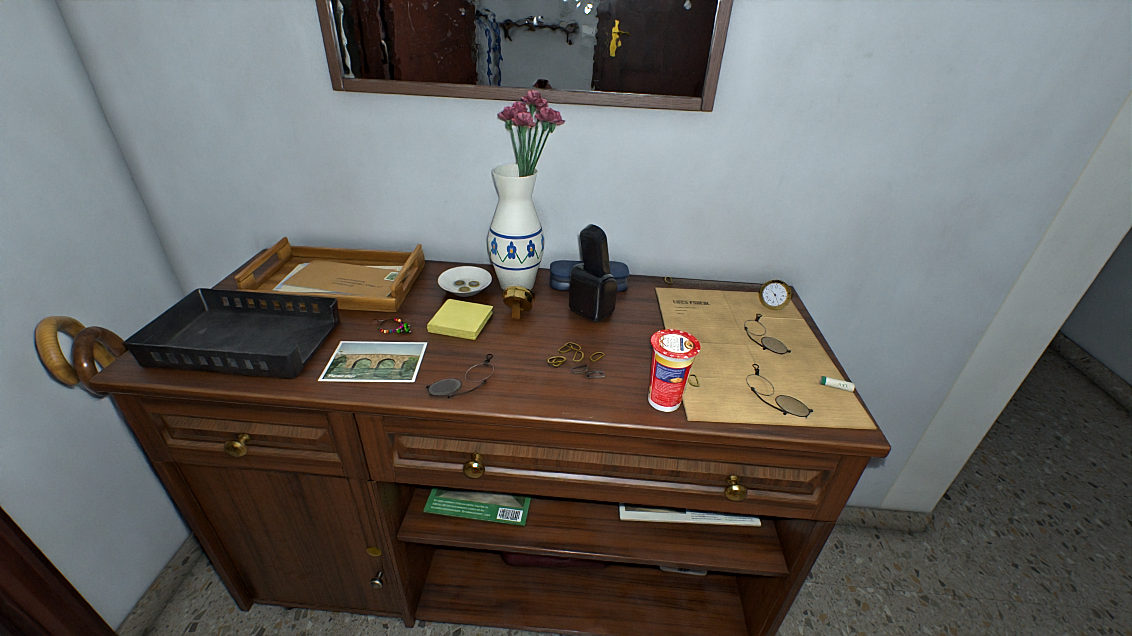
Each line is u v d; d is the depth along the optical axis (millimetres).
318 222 1115
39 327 768
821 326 1162
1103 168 933
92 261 1017
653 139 965
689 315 978
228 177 1074
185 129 1024
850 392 805
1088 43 831
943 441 1324
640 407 764
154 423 827
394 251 1104
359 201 1081
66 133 949
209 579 1314
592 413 749
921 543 1482
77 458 1016
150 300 1159
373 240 1129
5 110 849
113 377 773
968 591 1367
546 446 787
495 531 1001
